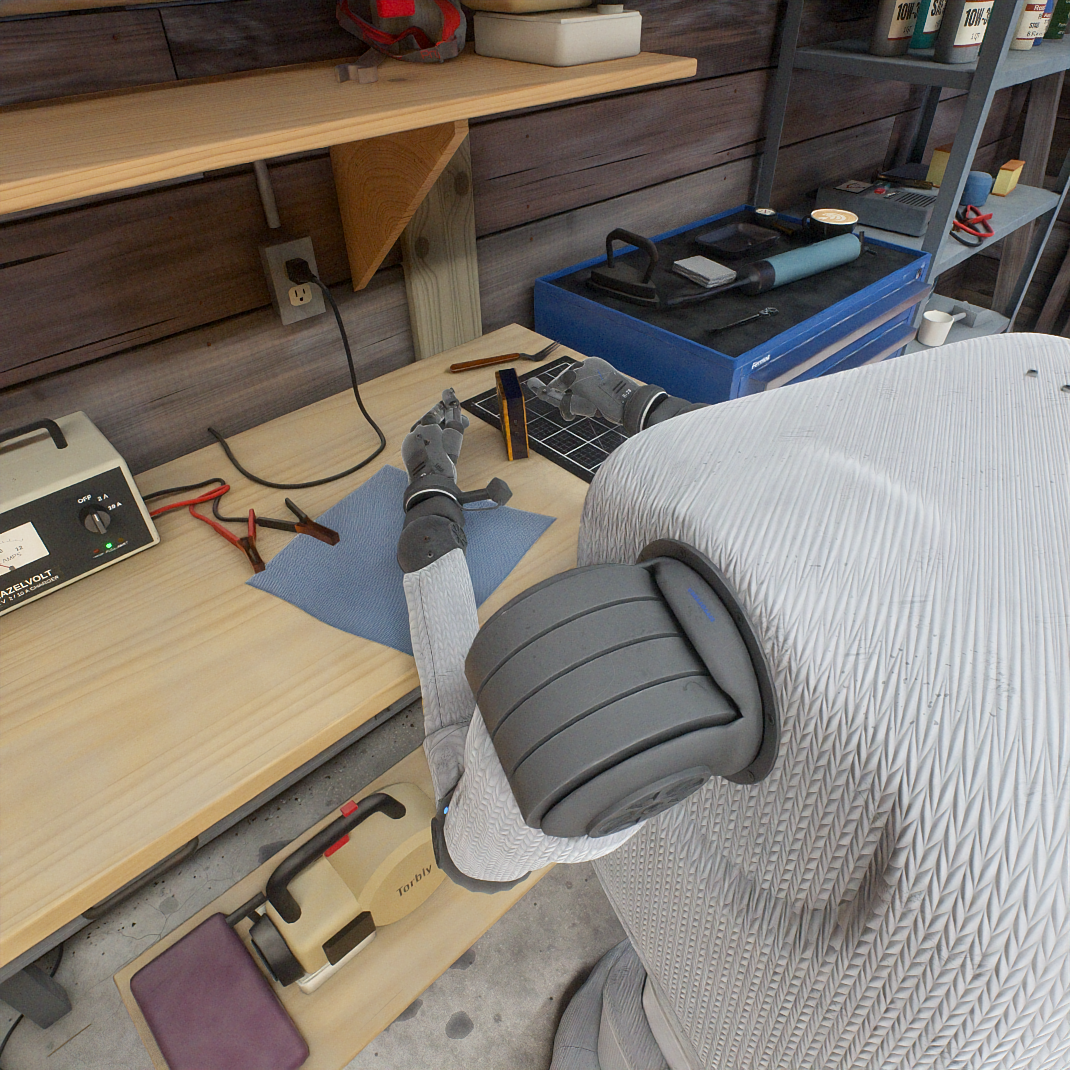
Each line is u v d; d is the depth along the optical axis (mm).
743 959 376
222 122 656
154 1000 1210
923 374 452
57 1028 1279
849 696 273
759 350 1158
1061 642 266
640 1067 860
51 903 578
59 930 670
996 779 235
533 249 1388
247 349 1091
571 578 318
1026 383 435
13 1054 1248
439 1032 1276
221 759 678
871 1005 280
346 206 1064
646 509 373
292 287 1042
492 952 1377
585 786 283
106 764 675
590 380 863
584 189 1403
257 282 1051
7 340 872
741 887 374
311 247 1034
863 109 1961
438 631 681
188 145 589
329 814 1507
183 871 1498
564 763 284
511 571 869
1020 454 370
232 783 659
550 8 888
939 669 265
